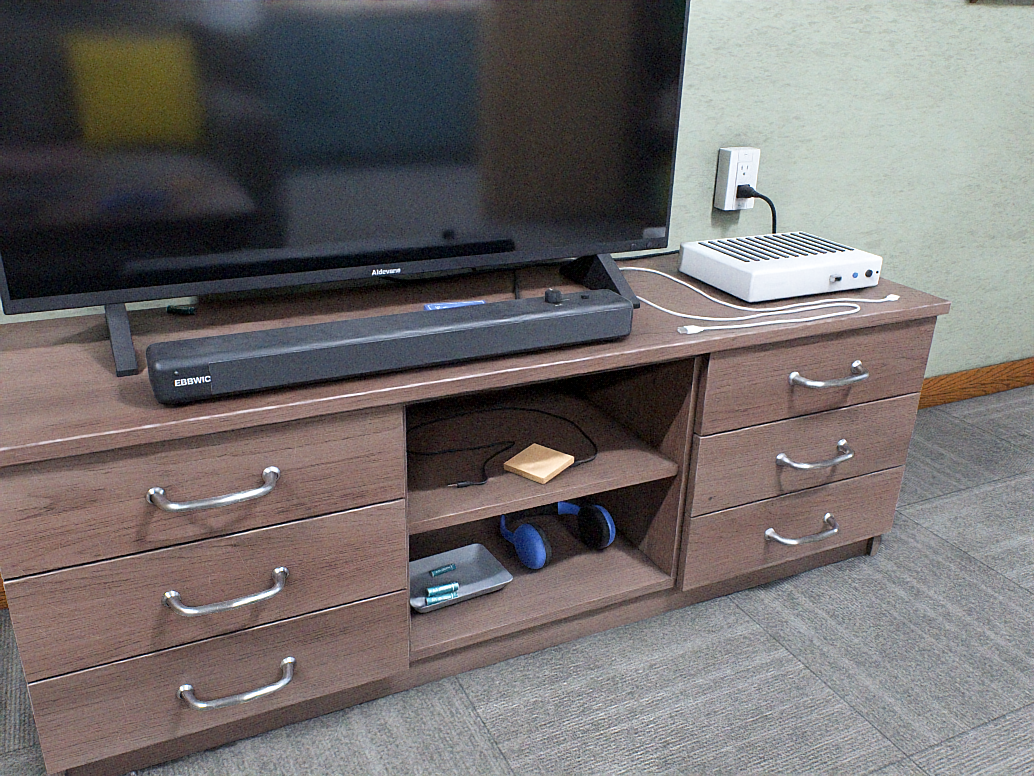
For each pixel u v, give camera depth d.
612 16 1.311
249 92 1.137
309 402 1.051
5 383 1.073
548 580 1.460
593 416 1.561
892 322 1.433
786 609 1.535
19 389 1.058
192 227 1.167
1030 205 2.230
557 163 1.359
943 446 2.126
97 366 1.129
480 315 1.161
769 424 1.414
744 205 1.798
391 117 1.226
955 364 2.330
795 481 1.489
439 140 1.267
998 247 2.236
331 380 1.089
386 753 1.220
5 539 0.969
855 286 1.503
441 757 1.216
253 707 1.187
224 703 1.113
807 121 1.839
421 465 1.381
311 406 1.054
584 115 1.349
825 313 1.401
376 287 1.466
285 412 1.043
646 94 1.382
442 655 1.338
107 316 1.145
